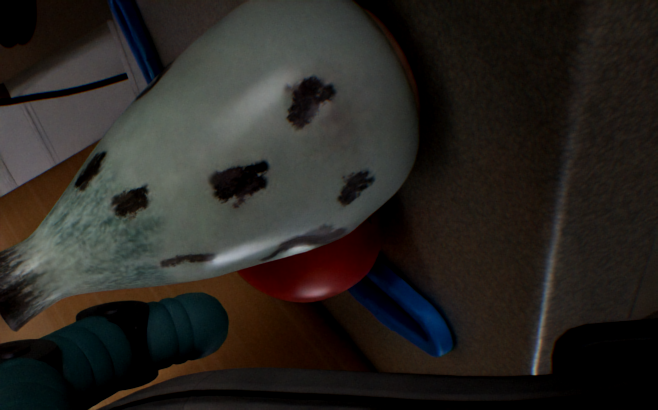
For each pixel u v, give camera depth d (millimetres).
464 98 230
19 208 586
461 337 321
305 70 229
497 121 221
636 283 269
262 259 258
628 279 264
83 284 258
